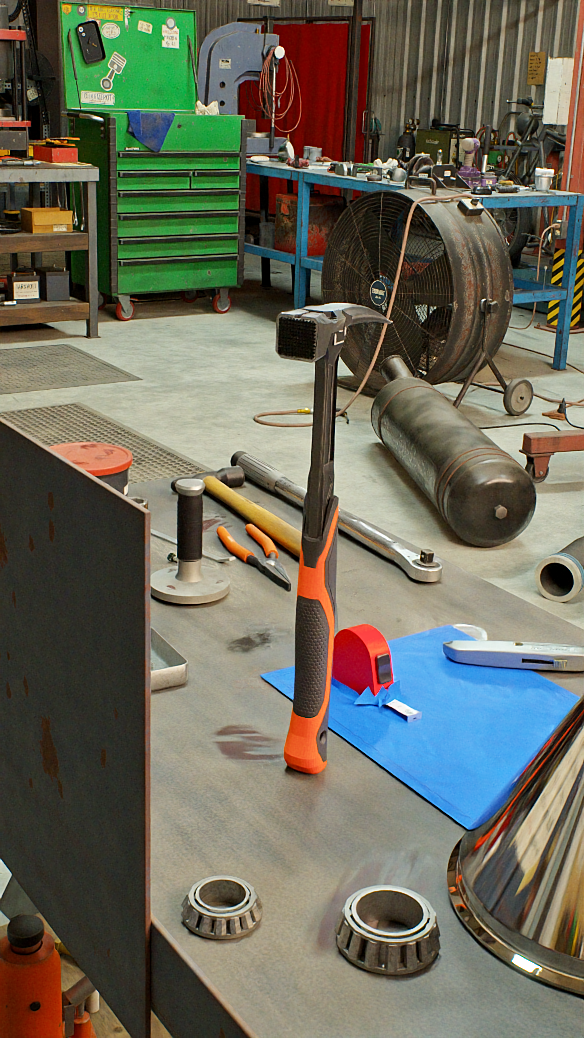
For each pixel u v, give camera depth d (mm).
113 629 719
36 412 5298
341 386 5981
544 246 8276
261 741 1072
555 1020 768
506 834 844
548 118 7195
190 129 7092
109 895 789
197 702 1137
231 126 7230
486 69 11560
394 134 12726
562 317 6407
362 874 900
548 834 816
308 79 10142
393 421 4618
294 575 1433
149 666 693
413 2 12242
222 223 7388
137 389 5775
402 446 4454
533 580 3742
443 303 5404
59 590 779
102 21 7259
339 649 1170
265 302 8083
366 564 1474
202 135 7145
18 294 6634
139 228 7100
